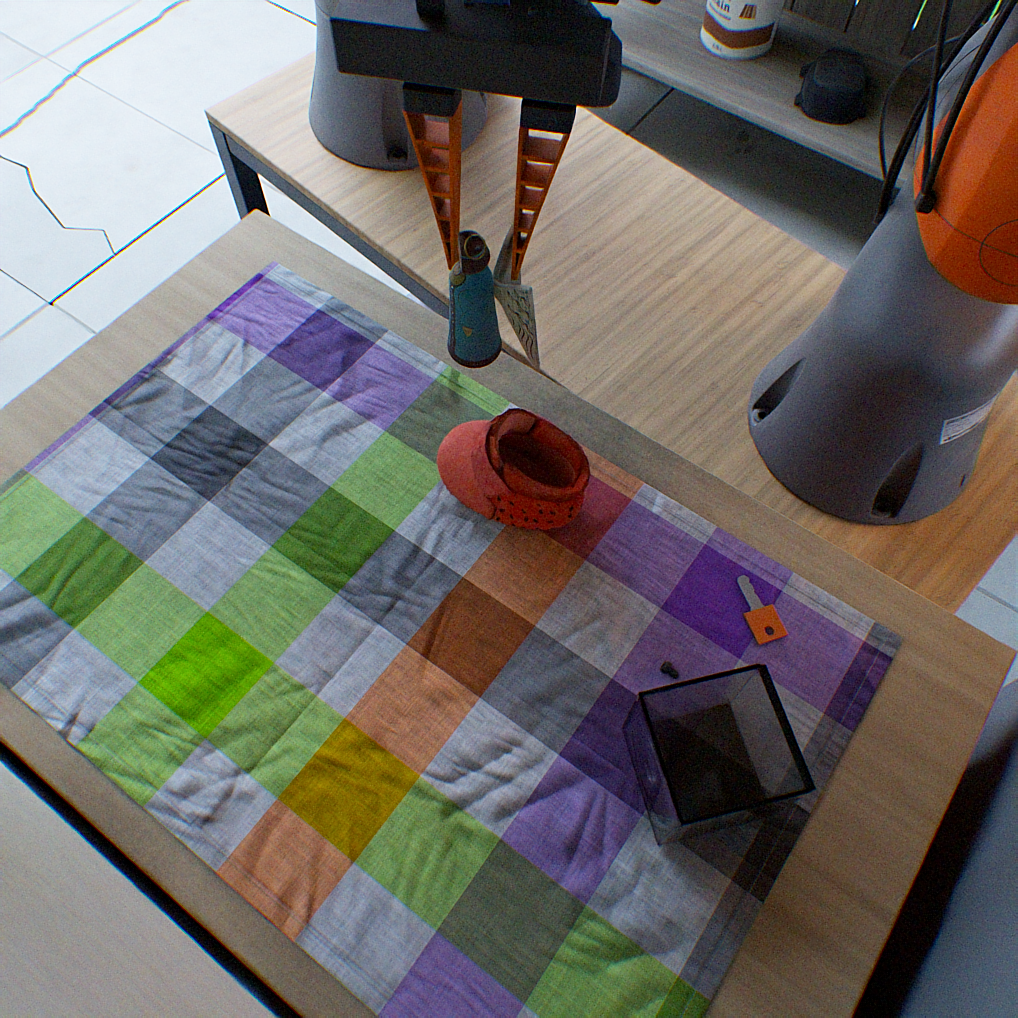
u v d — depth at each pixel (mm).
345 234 1092
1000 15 502
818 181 2159
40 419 673
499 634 591
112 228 2030
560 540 628
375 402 686
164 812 530
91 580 605
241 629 589
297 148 1121
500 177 1102
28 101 2251
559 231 1056
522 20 379
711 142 2224
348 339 717
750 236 1058
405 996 484
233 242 771
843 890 517
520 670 579
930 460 801
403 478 651
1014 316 707
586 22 380
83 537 621
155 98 2267
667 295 1007
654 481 656
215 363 702
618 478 655
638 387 940
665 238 1054
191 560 614
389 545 623
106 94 2272
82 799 534
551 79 382
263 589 604
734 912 508
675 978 491
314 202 1093
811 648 590
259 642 585
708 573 617
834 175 2171
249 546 620
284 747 550
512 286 524
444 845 523
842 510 855
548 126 454
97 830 582
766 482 883
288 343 714
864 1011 563
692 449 901
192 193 2093
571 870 518
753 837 529
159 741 551
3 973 252
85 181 2107
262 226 782
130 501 637
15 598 597
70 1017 257
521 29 376
